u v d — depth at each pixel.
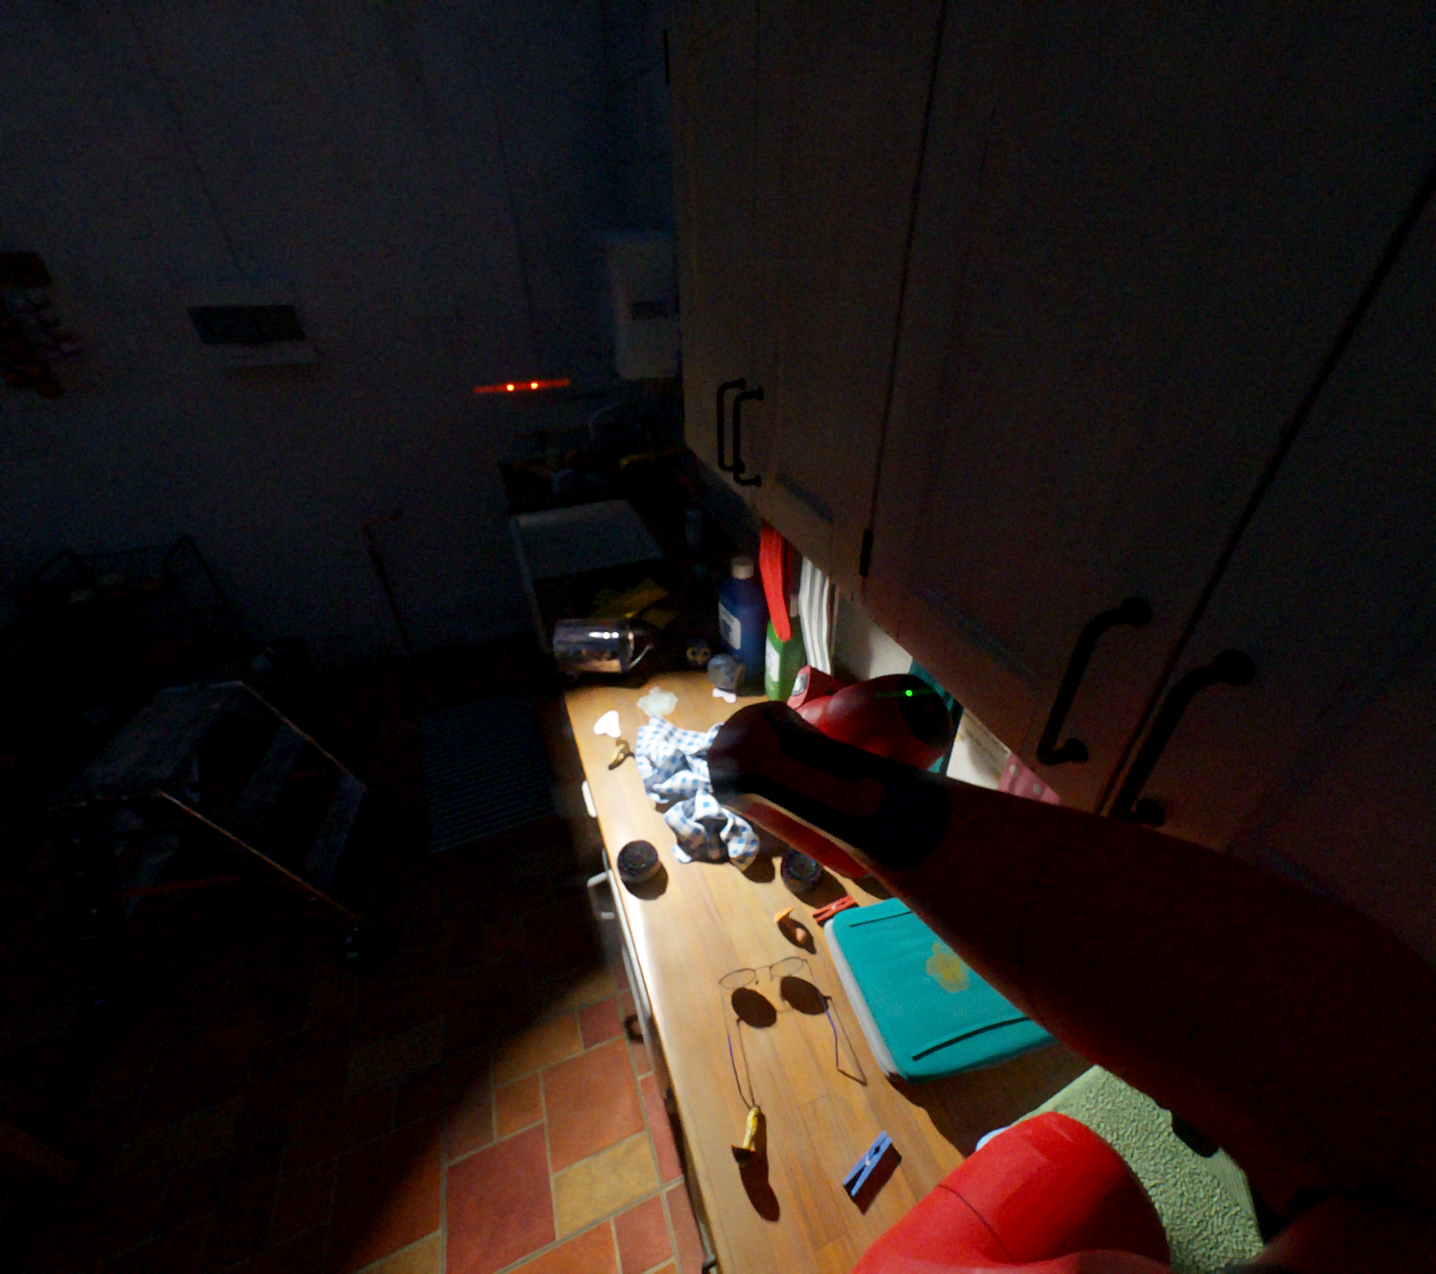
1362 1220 0.206
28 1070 1.685
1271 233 0.292
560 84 2.174
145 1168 1.513
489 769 2.491
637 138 2.043
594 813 1.333
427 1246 1.386
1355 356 0.274
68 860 1.507
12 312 2.027
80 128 1.882
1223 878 0.254
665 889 1.050
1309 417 0.292
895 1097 0.808
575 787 2.421
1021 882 0.303
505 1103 1.585
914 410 0.546
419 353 2.437
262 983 1.836
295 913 2.009
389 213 2.193
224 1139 1.548
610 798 1.210
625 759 1.293
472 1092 1.605
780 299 0.728
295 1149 1.526
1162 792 0.401
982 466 0.493
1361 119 0.260
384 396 2.472
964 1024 0.828
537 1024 1.732
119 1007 1.762
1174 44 0.319
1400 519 0.272
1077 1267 0.350
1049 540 0.448
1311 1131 0.209
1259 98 0.291
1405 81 0.248
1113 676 0.416
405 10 1.971
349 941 1.796
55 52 1.799
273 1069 1.660
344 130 2.054
